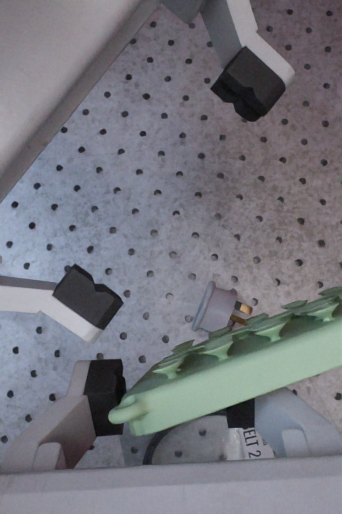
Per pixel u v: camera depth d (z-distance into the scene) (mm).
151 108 413
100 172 418
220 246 392
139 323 384
